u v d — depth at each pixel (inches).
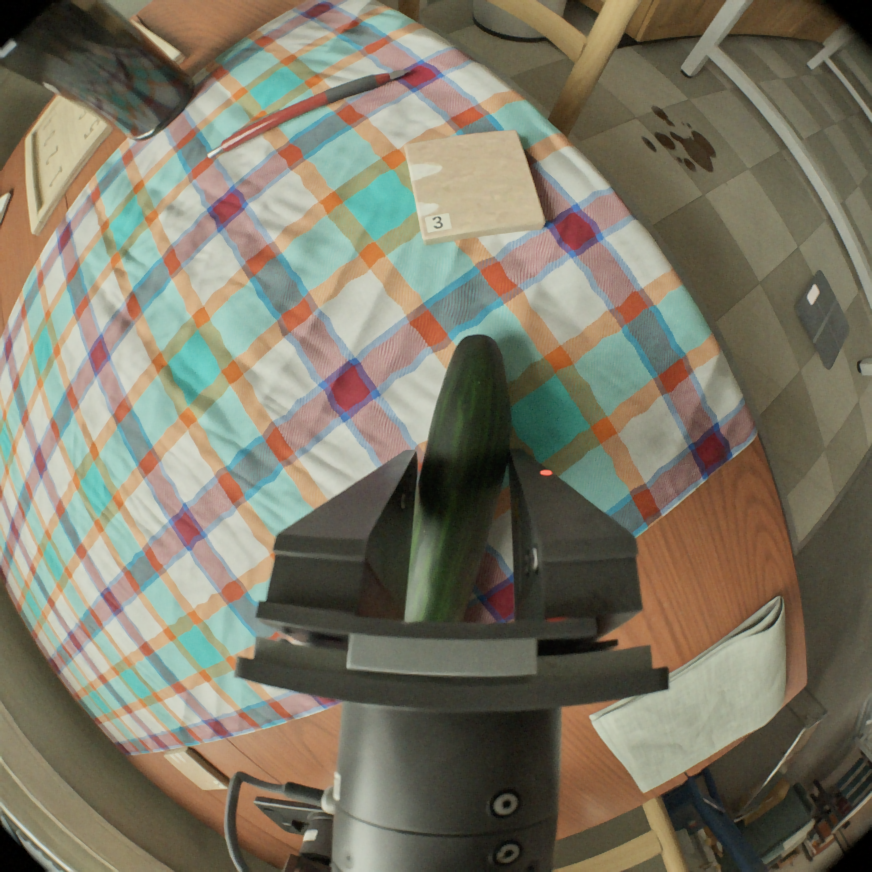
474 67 6.77
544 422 7.89
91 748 10.96
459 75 6.86
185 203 7.74
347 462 8.24
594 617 3.07
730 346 34.57
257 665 2.96
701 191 32.46
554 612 3.27
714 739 8.49
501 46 31.45
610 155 32.92
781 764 31.48
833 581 36.51
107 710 10.61
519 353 7.76
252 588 8.79
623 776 9.10
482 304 7.69
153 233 7.88
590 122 32.47
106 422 8.59
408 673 2.93
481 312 7.71
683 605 8.21
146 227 7.87
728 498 7.83
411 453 6.94
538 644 3.28
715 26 17.05
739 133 30.24
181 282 8.00
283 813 9.90
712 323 34.35
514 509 6.09
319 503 8.38
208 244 7.85
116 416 8.54
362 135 7.34
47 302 8.35
